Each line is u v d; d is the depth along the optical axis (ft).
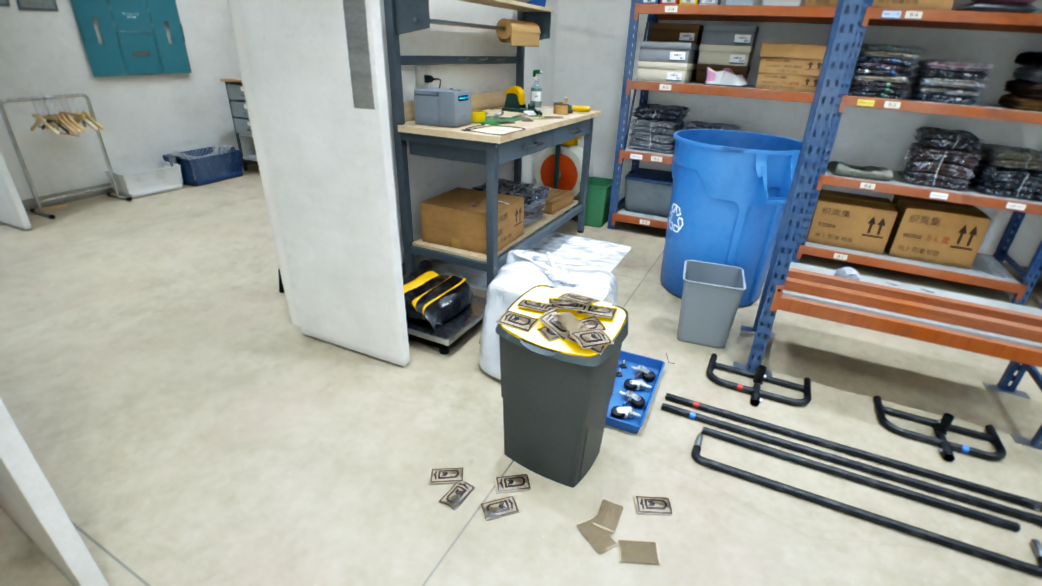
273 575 3.773
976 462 5.077
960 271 8.884
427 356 6.570
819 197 9.859
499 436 5.259
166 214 11.549
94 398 5.544
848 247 9.735
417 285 7.055
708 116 11.179
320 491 4.521
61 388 5.676
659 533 4.241
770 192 7.174
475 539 4.136
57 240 9.880
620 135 10.563
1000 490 4.634
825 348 7.068
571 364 4.032
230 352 6.489
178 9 13.497
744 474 4.780
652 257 10.023
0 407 2.720
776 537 4.228
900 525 4.268
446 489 4.600
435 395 5.842
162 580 3.686
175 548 3.932
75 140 12.115
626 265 9.600
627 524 4.316
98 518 4.140
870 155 10.085
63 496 4.321
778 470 4.931
